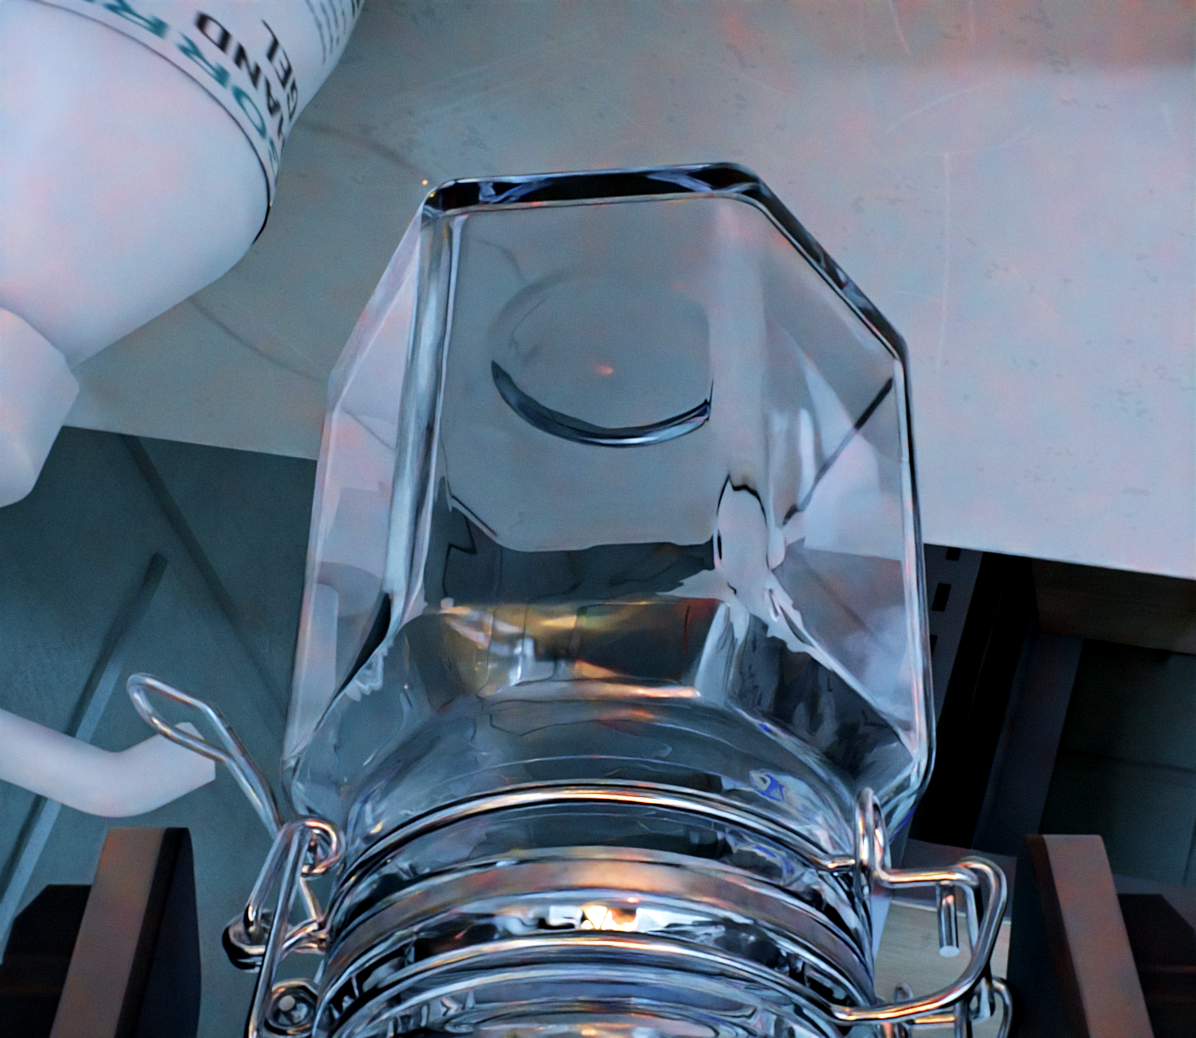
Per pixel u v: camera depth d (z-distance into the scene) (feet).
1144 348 1.680
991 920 0.786
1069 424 1.767
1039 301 1.671
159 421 2.094
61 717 2.843
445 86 1.660
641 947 0.750
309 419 2.029
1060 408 1.756
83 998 0.757
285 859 0.846
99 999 0.757
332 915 0.822
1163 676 7.138
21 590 2.737
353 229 1.812
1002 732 6.984
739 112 1.604
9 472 1.348
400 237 1.804
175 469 2.999
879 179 1.618
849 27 1.518
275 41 1.444
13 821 2.781
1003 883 0.794
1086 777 7.024
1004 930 5.441
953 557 5.875
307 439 2.054
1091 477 1.809
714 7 1.535
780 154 1.625
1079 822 6.959
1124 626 7.102
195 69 1.384
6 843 2.774
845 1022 0.774
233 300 1.924
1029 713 7.128
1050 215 1.602
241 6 1.423
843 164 1.616
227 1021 3.304
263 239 1.851
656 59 1.585
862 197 1.636
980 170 1.586
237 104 1.404
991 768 6.930
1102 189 1.570
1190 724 7.049
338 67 1.674
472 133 1.691
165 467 2.977
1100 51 1.479
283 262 1.867
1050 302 1.669
